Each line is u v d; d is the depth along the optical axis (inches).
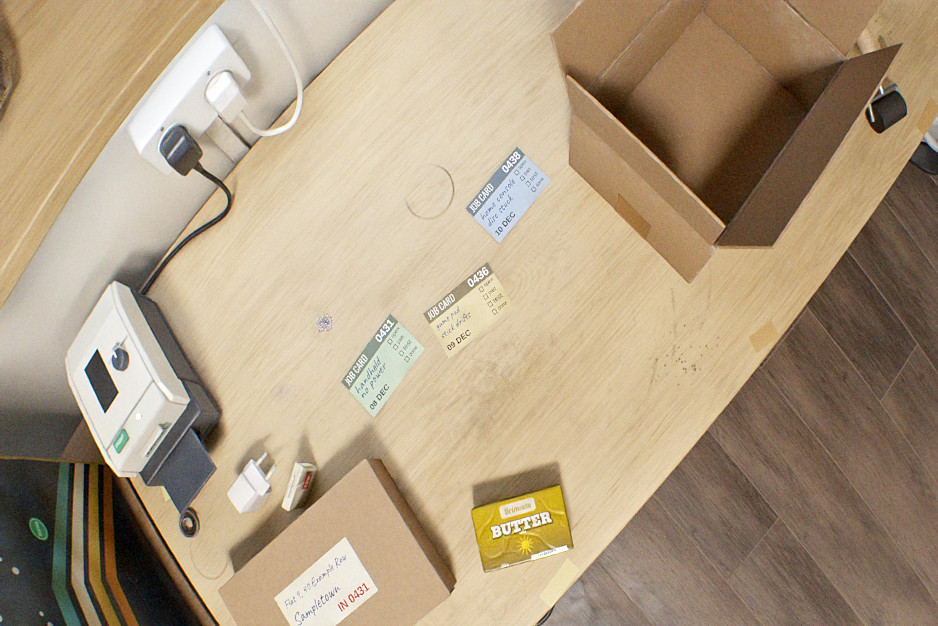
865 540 61.21
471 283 29.89
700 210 21.88
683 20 29.98
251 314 29.81
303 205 30.49
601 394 29.33
